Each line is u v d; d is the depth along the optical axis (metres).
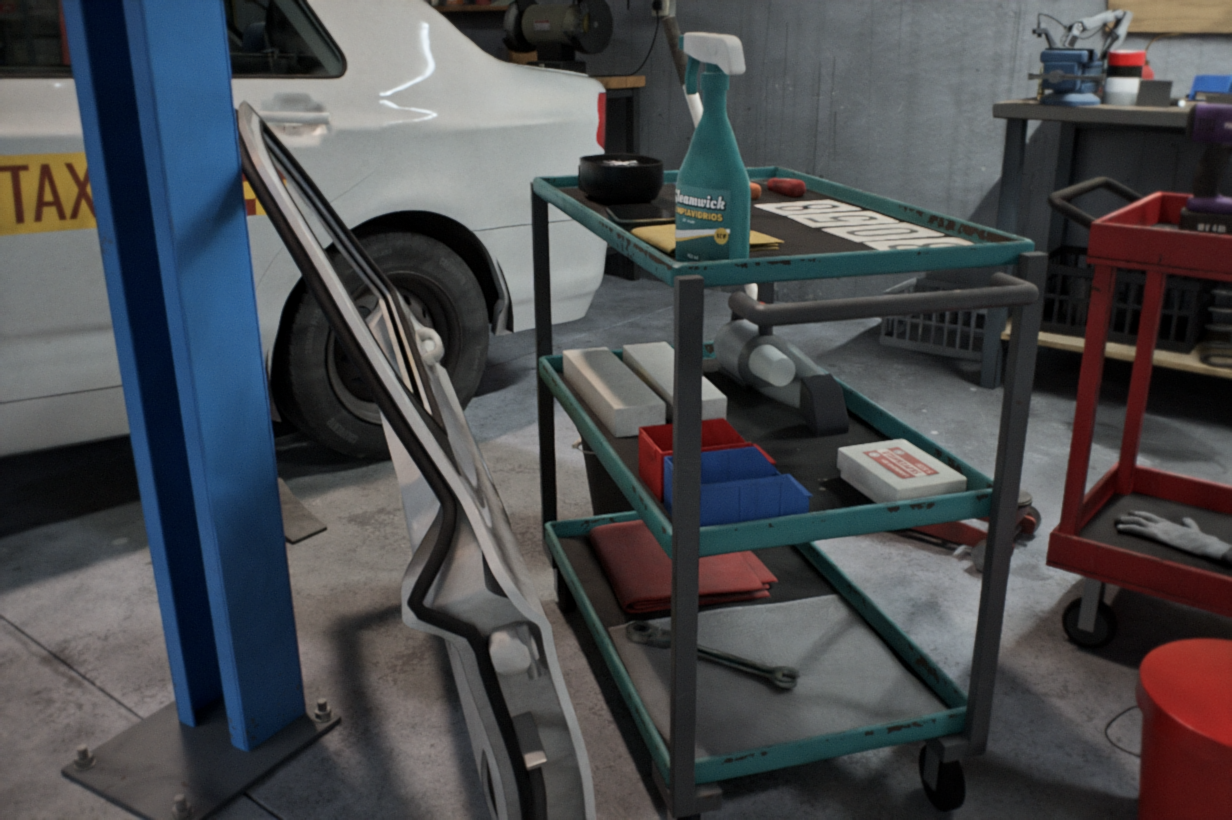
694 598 1.357
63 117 2.188
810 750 1.516
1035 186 3.871
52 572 2.385
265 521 1.721
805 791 1.691
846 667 1.737
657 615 1.897
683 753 1.429
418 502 1.343
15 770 1.742
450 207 2.862
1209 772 1.367
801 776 1.725
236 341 1.614
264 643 1.761
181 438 1.757
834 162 4.335
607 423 1.783
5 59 6.910
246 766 1.736
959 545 2.484
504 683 1.227
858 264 1.297
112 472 2.923
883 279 4.336
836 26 4.178
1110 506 2.239
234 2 6.475
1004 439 1.417
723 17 4.472
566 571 2.004
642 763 1.759
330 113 2.590
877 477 1.483
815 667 1.739
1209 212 1.932
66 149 2.190
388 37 2.731
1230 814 1.369
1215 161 1.918
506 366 3.808
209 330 1.568
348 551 2.477
